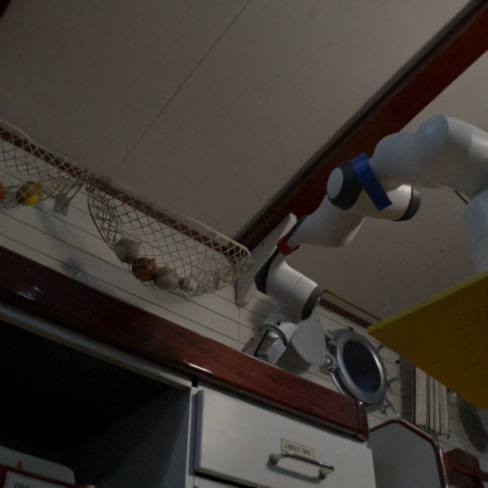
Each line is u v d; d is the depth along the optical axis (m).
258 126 1.955
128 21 1.684
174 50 1.756
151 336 1.070
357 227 1.433
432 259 2.441
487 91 1.922
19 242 1.697
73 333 1.001
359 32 1.759
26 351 1.077
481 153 0.961
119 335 1.026
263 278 1.581
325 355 2.228
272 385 1.205
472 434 2.765
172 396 1.142
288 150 2.027
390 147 1.199
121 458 1.197
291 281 1.568
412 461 1.375
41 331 0.969
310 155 2.049
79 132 1.905
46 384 1.171
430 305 0.748
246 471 1.057
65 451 1.434
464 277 2.533
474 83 1.899
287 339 1.586
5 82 1.765
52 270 1.005
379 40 1.780
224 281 1.981
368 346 2.499
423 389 2.450
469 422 2.803
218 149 2.000
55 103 1.830
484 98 1.940
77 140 1.922
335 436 1.289
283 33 1.747
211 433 1.052
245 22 1.716
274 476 1.092
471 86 1.906
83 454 1.349
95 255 1.856
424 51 1.813
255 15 1.703
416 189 1.314
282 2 1.682
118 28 1.695
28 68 1.745
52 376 1.145
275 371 1.233
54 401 1.227
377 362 2.489
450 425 2.678
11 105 1.816
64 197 1.849
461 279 2.540
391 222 2.285
